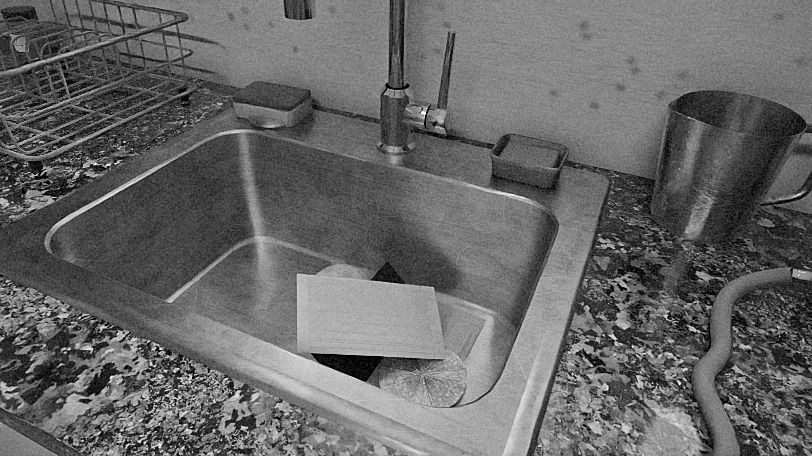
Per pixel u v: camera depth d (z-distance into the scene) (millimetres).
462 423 365
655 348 428
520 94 667
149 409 371
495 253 653
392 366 611
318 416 370
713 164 493
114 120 747
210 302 699
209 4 797
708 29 547
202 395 381
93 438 352
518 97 670
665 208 553
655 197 566
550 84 644
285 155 723
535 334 434
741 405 386
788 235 561
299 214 764
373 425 361
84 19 928
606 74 611
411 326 628
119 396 379
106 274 607
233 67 842
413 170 650
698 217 528
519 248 634
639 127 627
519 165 610
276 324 670
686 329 446
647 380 402
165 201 662
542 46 625
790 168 582
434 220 669
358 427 360
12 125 684
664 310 464
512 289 663
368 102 769
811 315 464
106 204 588
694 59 566
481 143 717
